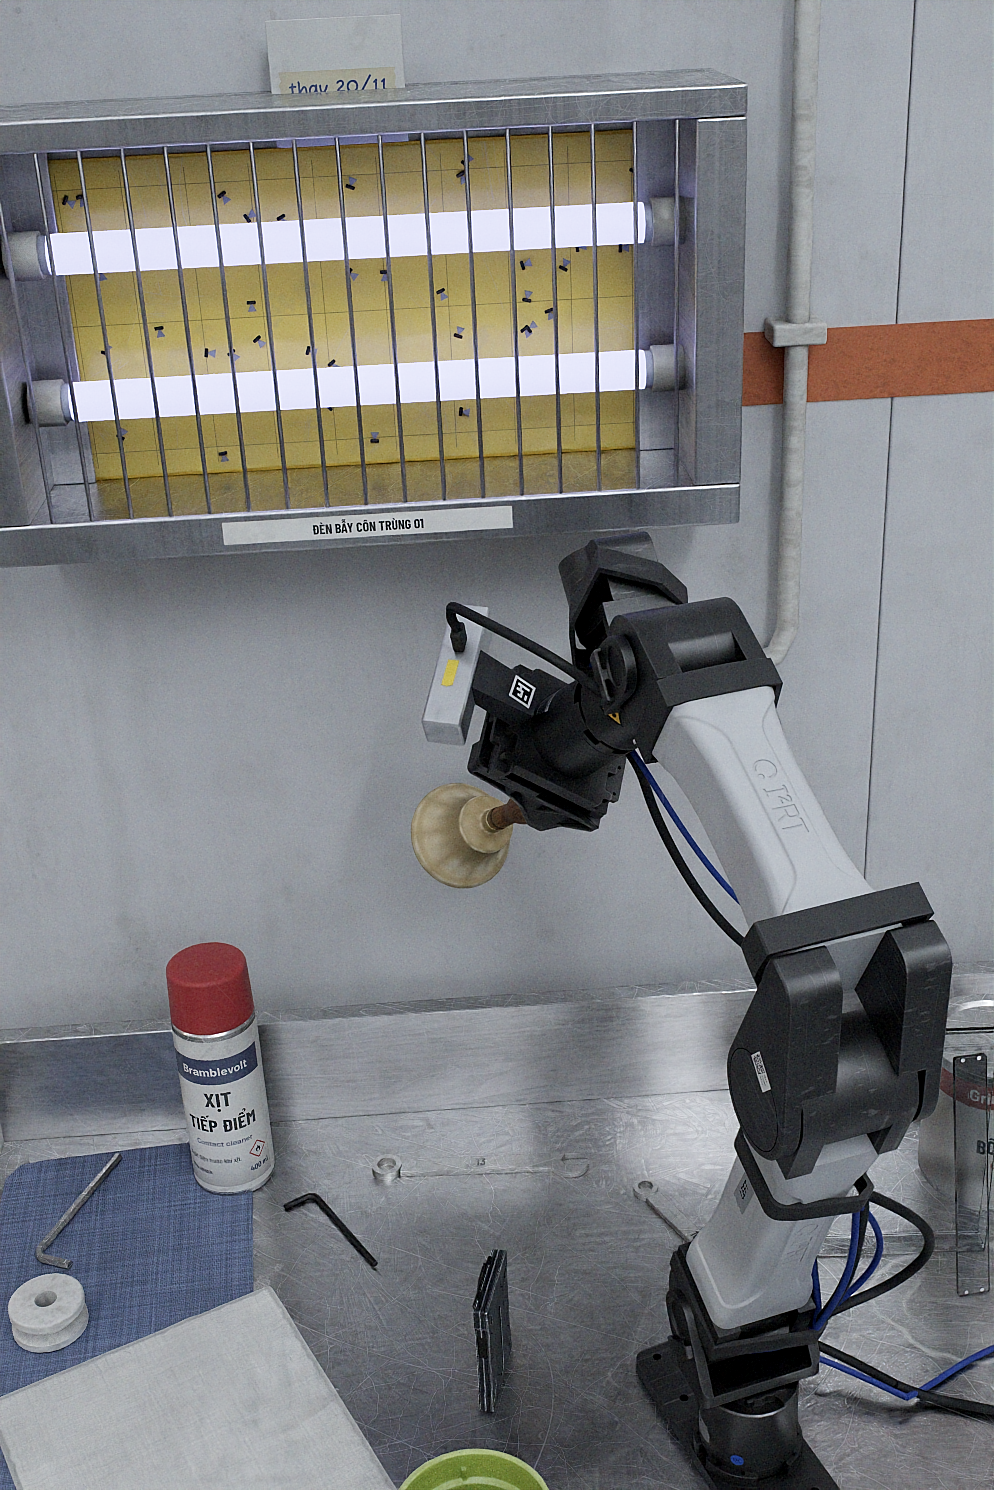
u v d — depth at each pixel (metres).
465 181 1.073
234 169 1.155
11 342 1.132
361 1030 1.395
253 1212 1.330
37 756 1.369
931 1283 1.229
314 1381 1.169
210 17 1.140
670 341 1.217
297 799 1.400
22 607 1.313
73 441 1.223
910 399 1.283
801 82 1.152
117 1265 1.280
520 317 1.210
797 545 1.297
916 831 1.448
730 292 1.111
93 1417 1.147
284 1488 1.089
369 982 1.482
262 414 1.229
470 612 1.003
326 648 1.343
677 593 1.008
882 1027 0.850
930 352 1.267
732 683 0.915
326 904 1.445
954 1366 1.151
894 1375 1.153
